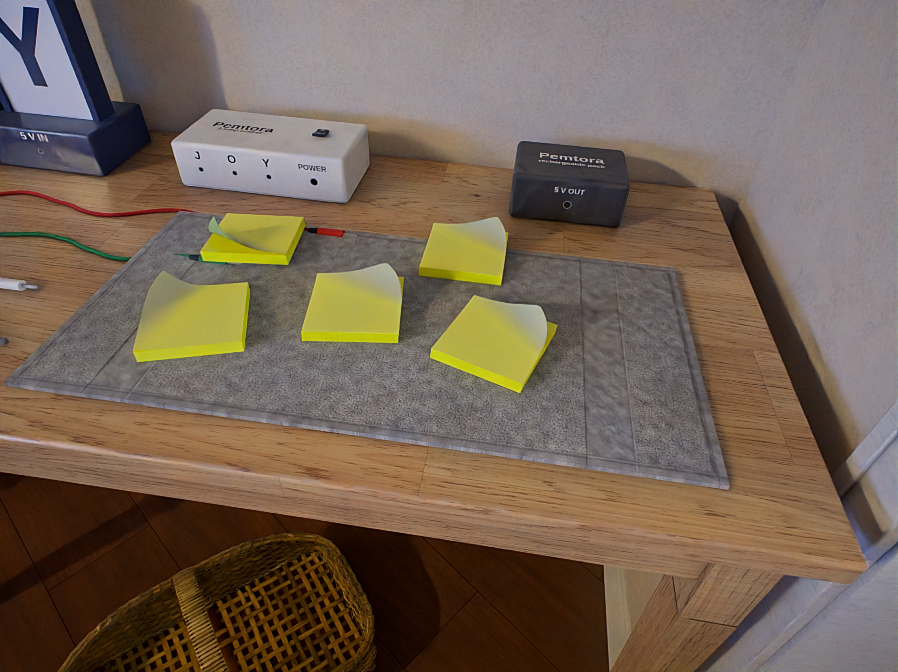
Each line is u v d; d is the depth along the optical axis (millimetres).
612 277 536
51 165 646
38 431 383
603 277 536
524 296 509
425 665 979
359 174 653
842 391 451
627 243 590
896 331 399
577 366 445
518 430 395
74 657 888
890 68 446
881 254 426
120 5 661
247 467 369
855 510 400
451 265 522
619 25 601
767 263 610
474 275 516
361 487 361
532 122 680
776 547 343
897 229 412
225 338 437
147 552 1108
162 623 991
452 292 509
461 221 609
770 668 509
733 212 718
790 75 609
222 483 378
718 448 391
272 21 648
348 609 1035
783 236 582
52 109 643
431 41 637
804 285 529
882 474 378
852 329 449
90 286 500
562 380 433
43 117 644
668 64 619
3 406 398
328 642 1000
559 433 395
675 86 632
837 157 502
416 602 1057
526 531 364
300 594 1056
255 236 538
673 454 385
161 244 545
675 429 402
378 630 1018
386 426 393
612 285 527
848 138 489
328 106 703
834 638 456
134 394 405
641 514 355
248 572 1051
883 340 411
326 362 437
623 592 985
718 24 588
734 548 343
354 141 626
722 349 473
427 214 617
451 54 643
